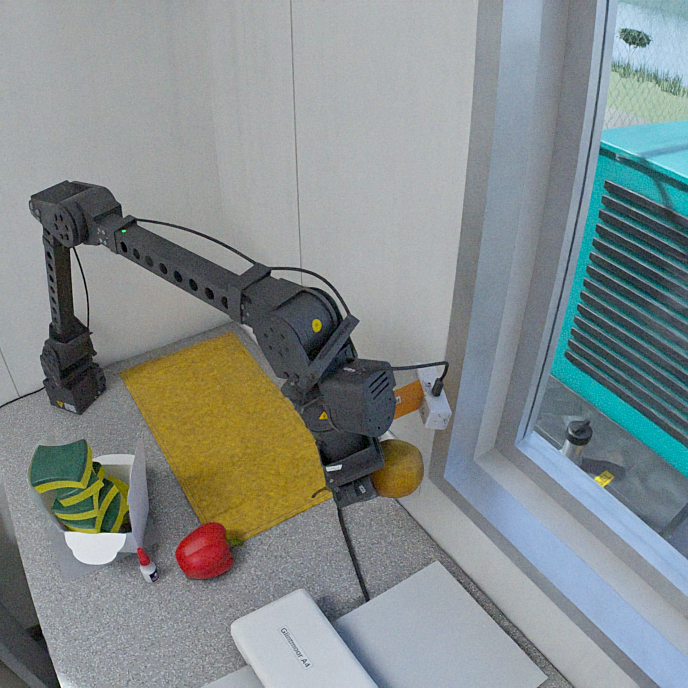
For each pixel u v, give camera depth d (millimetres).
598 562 686
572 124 551
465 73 527
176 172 1144
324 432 639
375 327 853
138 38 951
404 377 830
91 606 796
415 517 945
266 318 579
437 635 736
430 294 710
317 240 917
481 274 623
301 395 621
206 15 988
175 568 861
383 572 858
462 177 589
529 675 674
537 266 670
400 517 943
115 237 717
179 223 1209
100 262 1152
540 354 723
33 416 1137
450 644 723
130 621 780
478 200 575
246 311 621
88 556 789
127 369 1256
